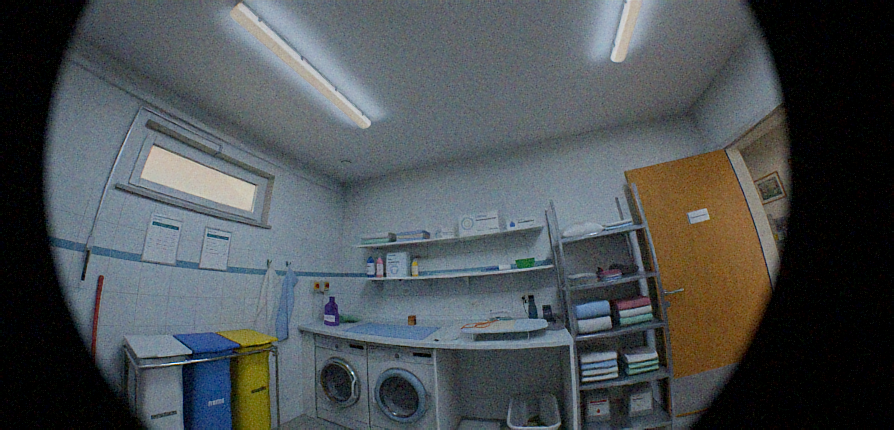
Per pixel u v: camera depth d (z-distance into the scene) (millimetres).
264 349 1295
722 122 1374
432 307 2251
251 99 1599
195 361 897
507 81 1598
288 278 2067
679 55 1218
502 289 2063
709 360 996
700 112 1626
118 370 722
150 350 749
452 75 1544
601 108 1861
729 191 1305
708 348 1034
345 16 1107
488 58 1409
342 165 2736
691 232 1383
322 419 1665
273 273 1936
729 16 845
